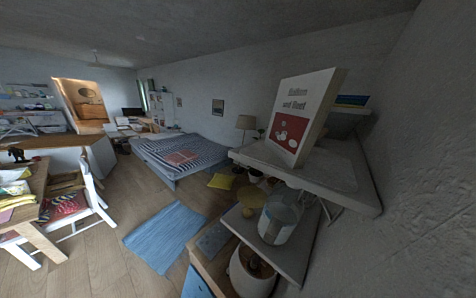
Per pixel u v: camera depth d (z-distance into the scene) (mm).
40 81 3516
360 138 479
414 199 118
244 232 359
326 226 324
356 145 393
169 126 3594
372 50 1180
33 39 2356
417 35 457
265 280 369
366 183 194
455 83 145
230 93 2360
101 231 1277
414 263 90
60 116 3779
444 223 86
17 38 2371
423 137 149
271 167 221
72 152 1704
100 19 1491
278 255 311
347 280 147
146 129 4898
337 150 333
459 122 114
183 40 1883
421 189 116
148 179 2096
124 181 2005
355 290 129
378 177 201
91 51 2833
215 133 2978
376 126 358
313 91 172
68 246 1137
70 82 5109
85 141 1861
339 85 155
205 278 652
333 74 146
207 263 598
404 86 307
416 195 118
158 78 3939
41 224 936
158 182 2043
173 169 1760
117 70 4509
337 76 148
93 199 1095
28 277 937
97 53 2957
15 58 3150
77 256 1075
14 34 2182
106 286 924
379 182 191
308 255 316
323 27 1306
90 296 874
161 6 1185
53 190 1273
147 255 1116
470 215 75
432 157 123
